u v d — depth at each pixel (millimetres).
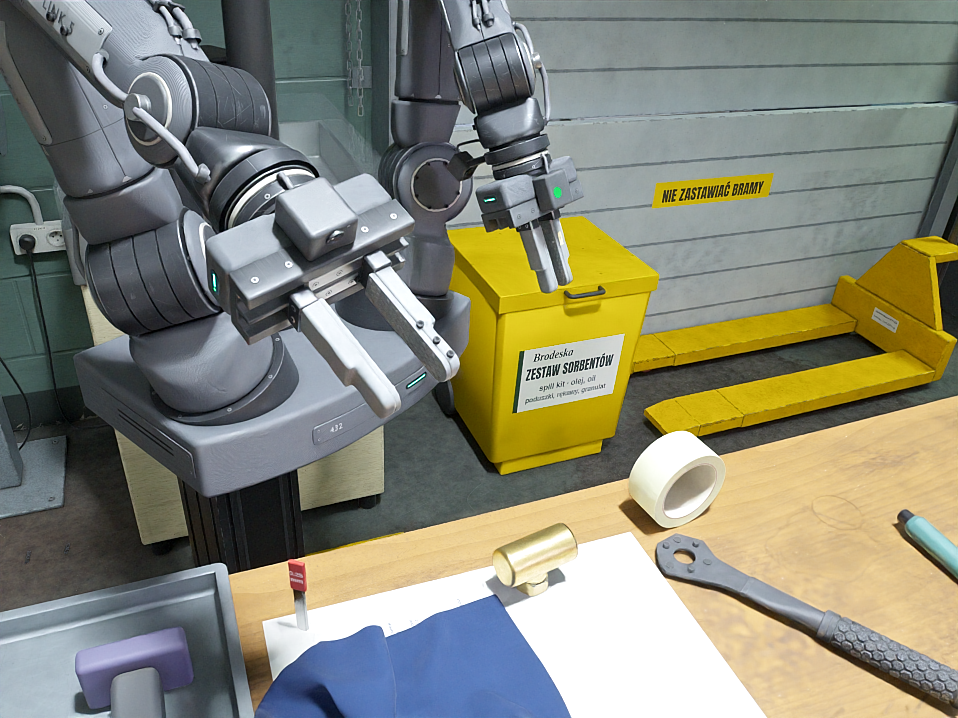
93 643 738
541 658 755
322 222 413
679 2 2344
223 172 442
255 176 438
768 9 2473
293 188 421
